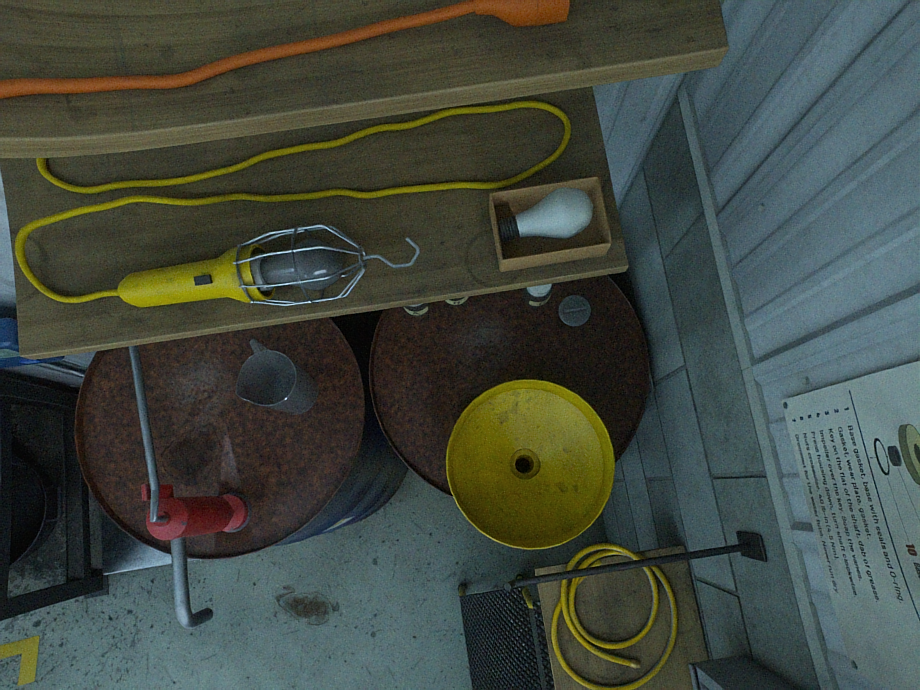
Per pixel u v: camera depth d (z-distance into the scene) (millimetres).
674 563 1222
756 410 836
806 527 762
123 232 706
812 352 685
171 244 704
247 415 1209
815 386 701
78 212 684
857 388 613
